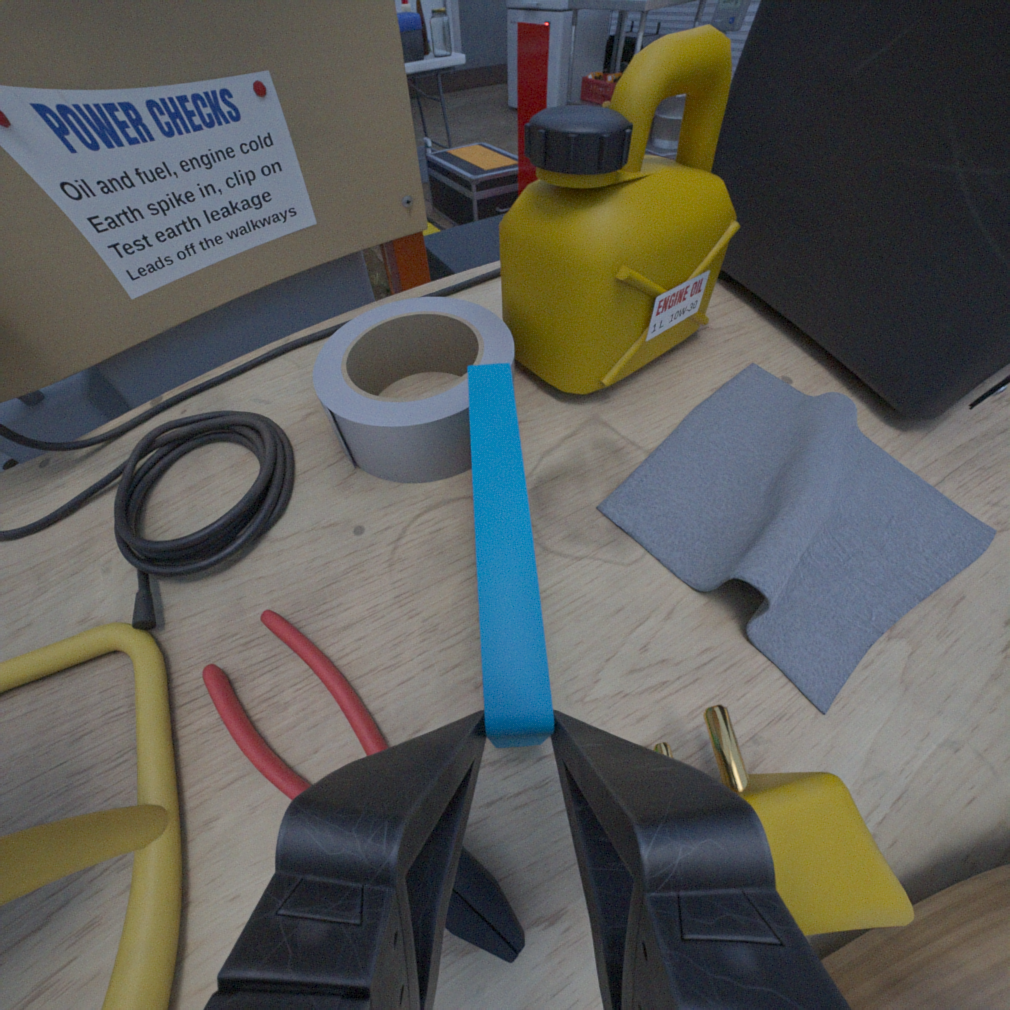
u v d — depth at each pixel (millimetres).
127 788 169
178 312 296
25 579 232
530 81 1451
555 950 135
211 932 141
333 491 255
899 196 207
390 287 1781
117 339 283
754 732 173
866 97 206
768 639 193
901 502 229
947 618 191
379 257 2110
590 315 223
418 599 217
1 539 246
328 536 239
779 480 231
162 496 262
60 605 221
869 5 199
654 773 74
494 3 4217
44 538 249
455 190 2038
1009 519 219
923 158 196
